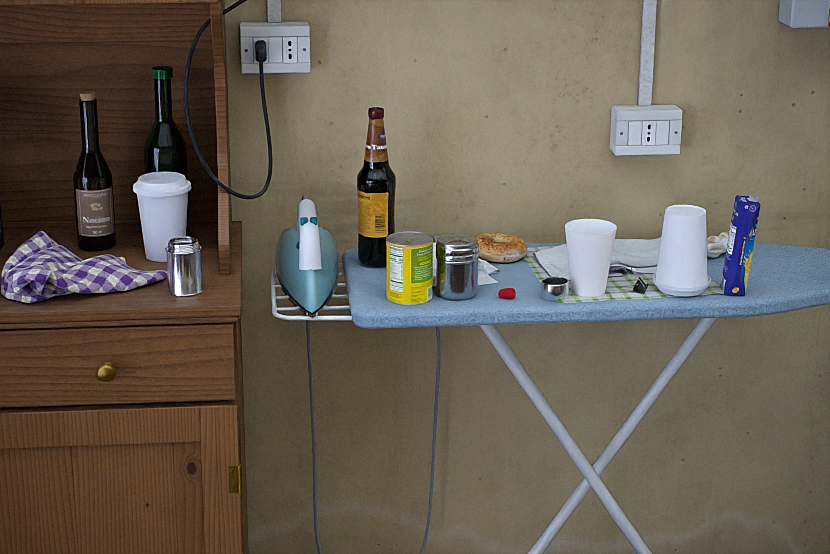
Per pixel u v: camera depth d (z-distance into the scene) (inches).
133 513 101.54
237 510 101.85
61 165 110.70
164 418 99.31
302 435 119.74
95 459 100.07
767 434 123.64
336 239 114.99
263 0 108.95
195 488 101.40
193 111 110.39
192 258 97.88
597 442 122.39
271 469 120.40
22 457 99.54
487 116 113.14
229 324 97.74
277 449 119.92
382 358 118.34
